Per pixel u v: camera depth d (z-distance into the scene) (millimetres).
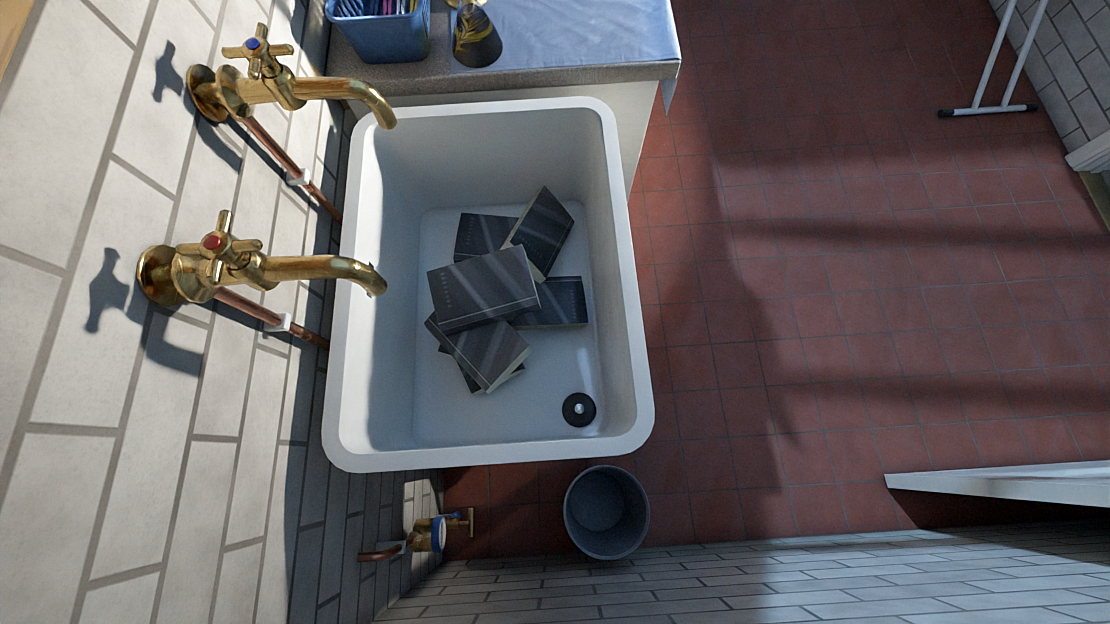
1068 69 1754
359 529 818
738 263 1644
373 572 865
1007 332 1544
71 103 362
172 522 430
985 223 1680
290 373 636
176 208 458
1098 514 1358
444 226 1044
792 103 1876
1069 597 743
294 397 642
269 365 590
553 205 971
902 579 889
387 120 553
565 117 816
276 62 477
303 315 679
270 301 601
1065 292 1587
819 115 1853
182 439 447
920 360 1517
